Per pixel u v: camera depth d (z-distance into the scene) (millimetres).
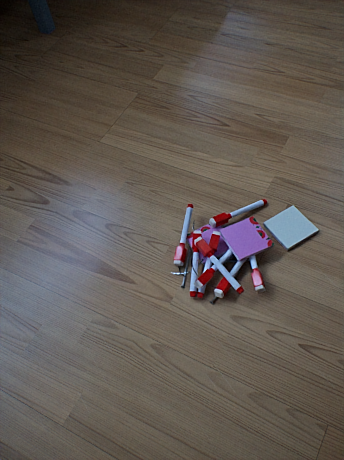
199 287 832
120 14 1418
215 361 786
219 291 827
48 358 819
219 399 751
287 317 818
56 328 850
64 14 1449
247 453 703
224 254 871
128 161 1070
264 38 1281
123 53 1305
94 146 1108
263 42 1272
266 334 804
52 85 1254
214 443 716
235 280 828
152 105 1172
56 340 836
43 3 1328
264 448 705
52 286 901
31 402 778
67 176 1062
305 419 722
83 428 747
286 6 1358
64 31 1395
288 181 991
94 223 978
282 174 1004
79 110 1187
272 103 1132
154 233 948
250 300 843
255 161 1032
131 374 788
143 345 815
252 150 1052
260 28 1309
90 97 1212
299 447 701
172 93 1190
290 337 798
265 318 821
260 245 869
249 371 772
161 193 1007
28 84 1266
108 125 1145
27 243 965
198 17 1369
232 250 867
